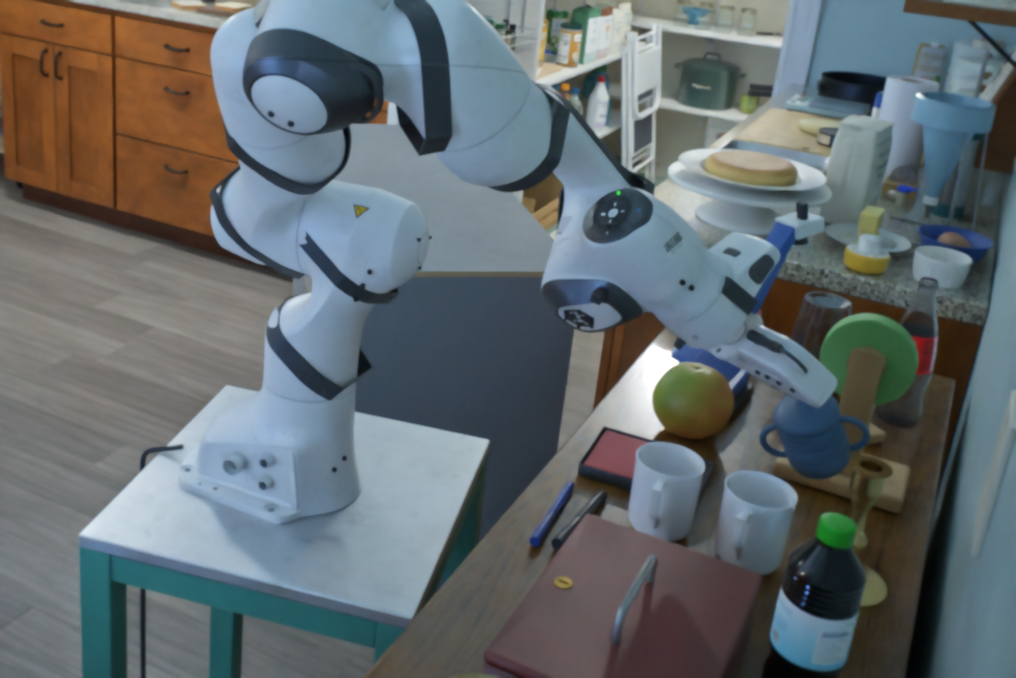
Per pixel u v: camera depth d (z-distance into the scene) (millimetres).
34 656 2165
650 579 1030
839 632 923
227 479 1333
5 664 2138
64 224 4433
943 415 1579
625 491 1322
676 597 1014
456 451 1471
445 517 1326
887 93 2432
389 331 2195
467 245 2323
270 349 1277
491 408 2302
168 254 4219
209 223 4108
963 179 2226
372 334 2190
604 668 918
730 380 1542
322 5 923
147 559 1220
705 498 1321
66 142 4346
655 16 5830
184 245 4322
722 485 1352
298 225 1208
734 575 1053
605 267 1083
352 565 1224
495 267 2215
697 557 1075
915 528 1297
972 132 1993
